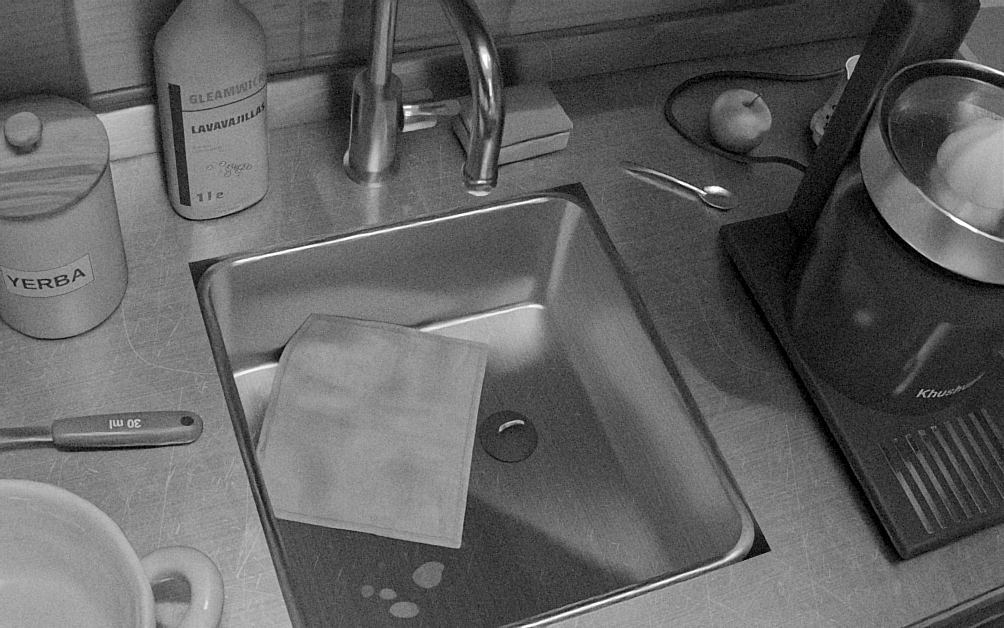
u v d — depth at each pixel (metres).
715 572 0.888
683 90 1.195
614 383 1.097
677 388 0.983
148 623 0.713
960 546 0.930
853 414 0.964
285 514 1.034
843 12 1.250
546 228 1.117
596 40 1.147
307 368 1.122
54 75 0.948
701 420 0.970
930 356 0.902
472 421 1.118
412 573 1.022
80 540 0.771
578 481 1.099
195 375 0.921
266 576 0.834
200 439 0.889
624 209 1.088
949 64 0.903
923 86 0.897
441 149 1.098
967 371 0.927
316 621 0.983
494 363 1.161
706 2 1.181
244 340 1.080
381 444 1.088
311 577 1.005
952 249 0.816
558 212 1.100
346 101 1.088
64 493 0.752
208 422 0.898
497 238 1.101
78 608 0.788
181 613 0.807
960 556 0.925
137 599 0.726
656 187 1.110
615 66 1.188
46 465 0.855
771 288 1.030
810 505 0.934
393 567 1.022
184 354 0.930
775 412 0.981
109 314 0.936
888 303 0.882
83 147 0.832
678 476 1.009
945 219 0.801
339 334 1.126
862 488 0.950
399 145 1.094
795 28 1.243
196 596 0.710
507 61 1.125
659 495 1.055
